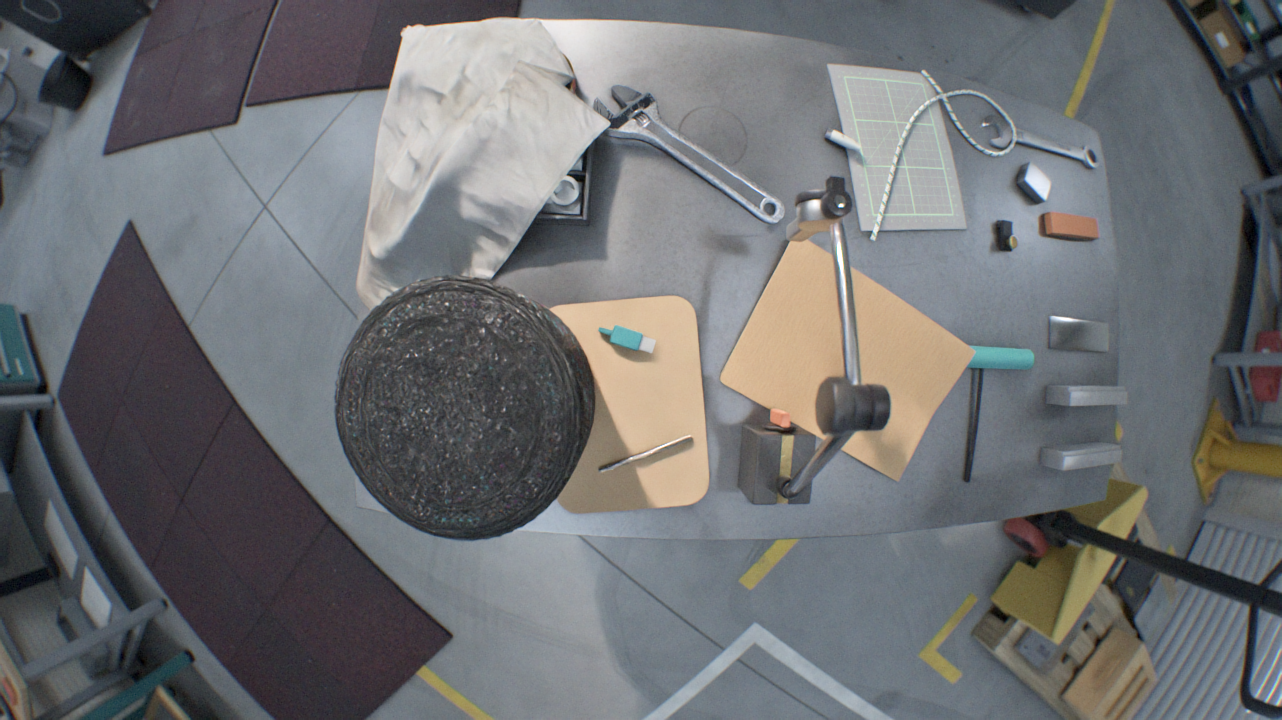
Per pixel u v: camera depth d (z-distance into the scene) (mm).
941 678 1256
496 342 320
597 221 436
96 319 1268
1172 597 1116
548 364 323
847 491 428
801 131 440
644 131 426
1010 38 1339
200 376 1264
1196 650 875
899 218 435
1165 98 1346
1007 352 414
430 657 1237
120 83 1327
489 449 317
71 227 1302
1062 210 440
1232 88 1248
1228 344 1303
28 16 745
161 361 1264
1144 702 973
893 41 1330
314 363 1287
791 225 351
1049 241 438
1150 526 1130
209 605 1234
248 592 1238
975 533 1275
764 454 374
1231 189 1336
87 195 1307
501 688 1255
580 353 389
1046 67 1336
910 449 425
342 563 1247
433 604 1264
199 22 1313
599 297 434
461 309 320
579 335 429
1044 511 427
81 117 1323
